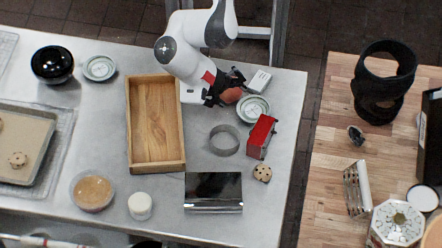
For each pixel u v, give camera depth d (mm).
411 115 2472
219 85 2255
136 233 2307
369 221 2296
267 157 2407
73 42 2612
